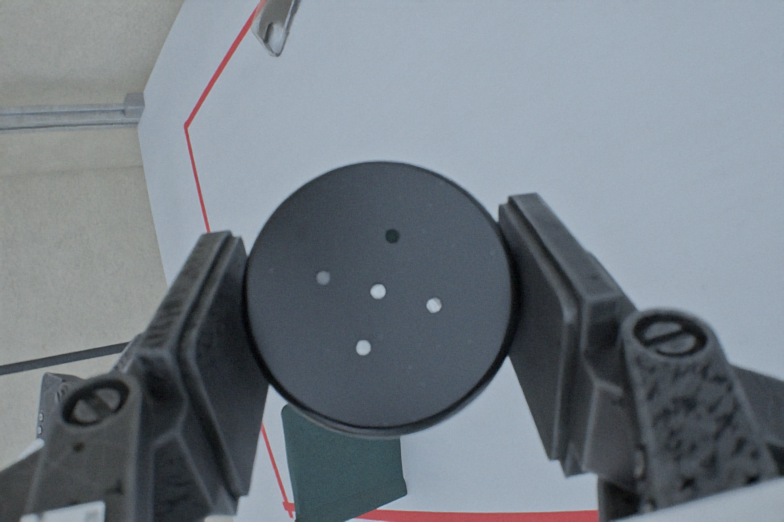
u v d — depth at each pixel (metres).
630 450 0.062
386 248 0.088
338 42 0.523
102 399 0.061
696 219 0.289
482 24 0.388
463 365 0.084
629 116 0.312
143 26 0.935
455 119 0.422
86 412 0.058
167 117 0.929
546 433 0.080
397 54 0.462
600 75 0.323
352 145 0.526
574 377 0.070
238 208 0.735
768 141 0.249
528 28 0.358
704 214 0.284
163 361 0.064
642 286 0.321
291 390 0.084
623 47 0.307
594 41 0.321
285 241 0.089
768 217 0.255
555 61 0.346
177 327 0.068
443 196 0.089
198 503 0.067
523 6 0.358
